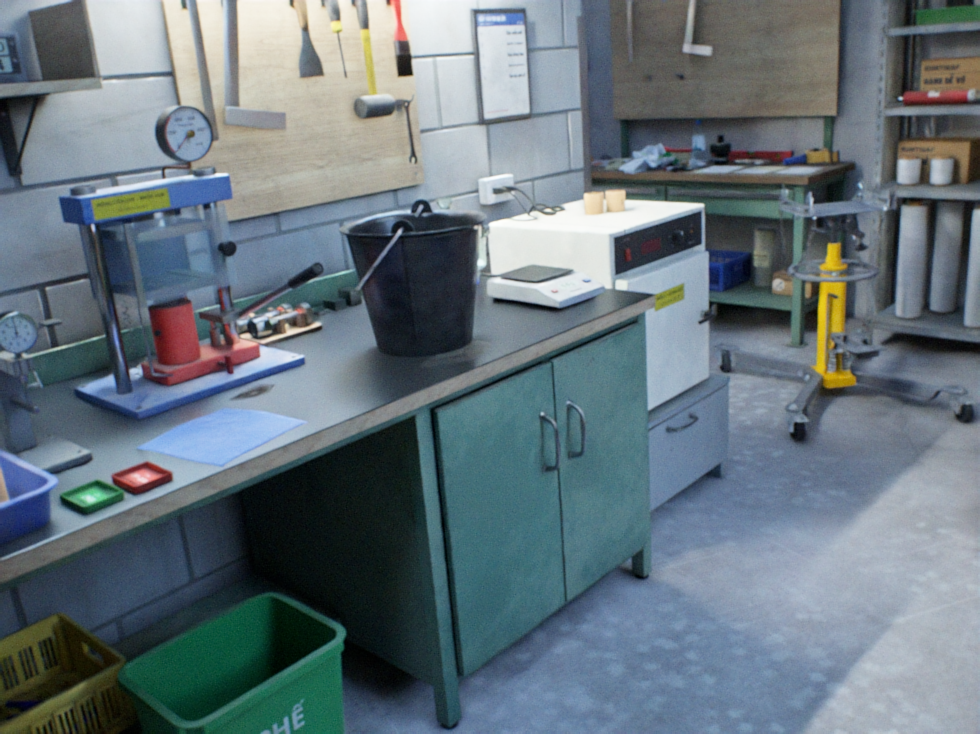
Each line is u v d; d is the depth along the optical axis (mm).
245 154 2207
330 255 2465
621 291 2345
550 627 2360
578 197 3219
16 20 1805
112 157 1990
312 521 2152
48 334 1951
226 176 1836
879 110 3917
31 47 1834
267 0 2185
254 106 2205
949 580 2423
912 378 3868
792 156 4640
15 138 1838
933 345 4255
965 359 4042
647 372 2631
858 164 4531
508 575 2050
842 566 2529
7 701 1906
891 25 4151
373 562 2027
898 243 4508
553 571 2176
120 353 1762
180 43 2043
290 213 2352
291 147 2300
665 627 2323
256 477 1531
